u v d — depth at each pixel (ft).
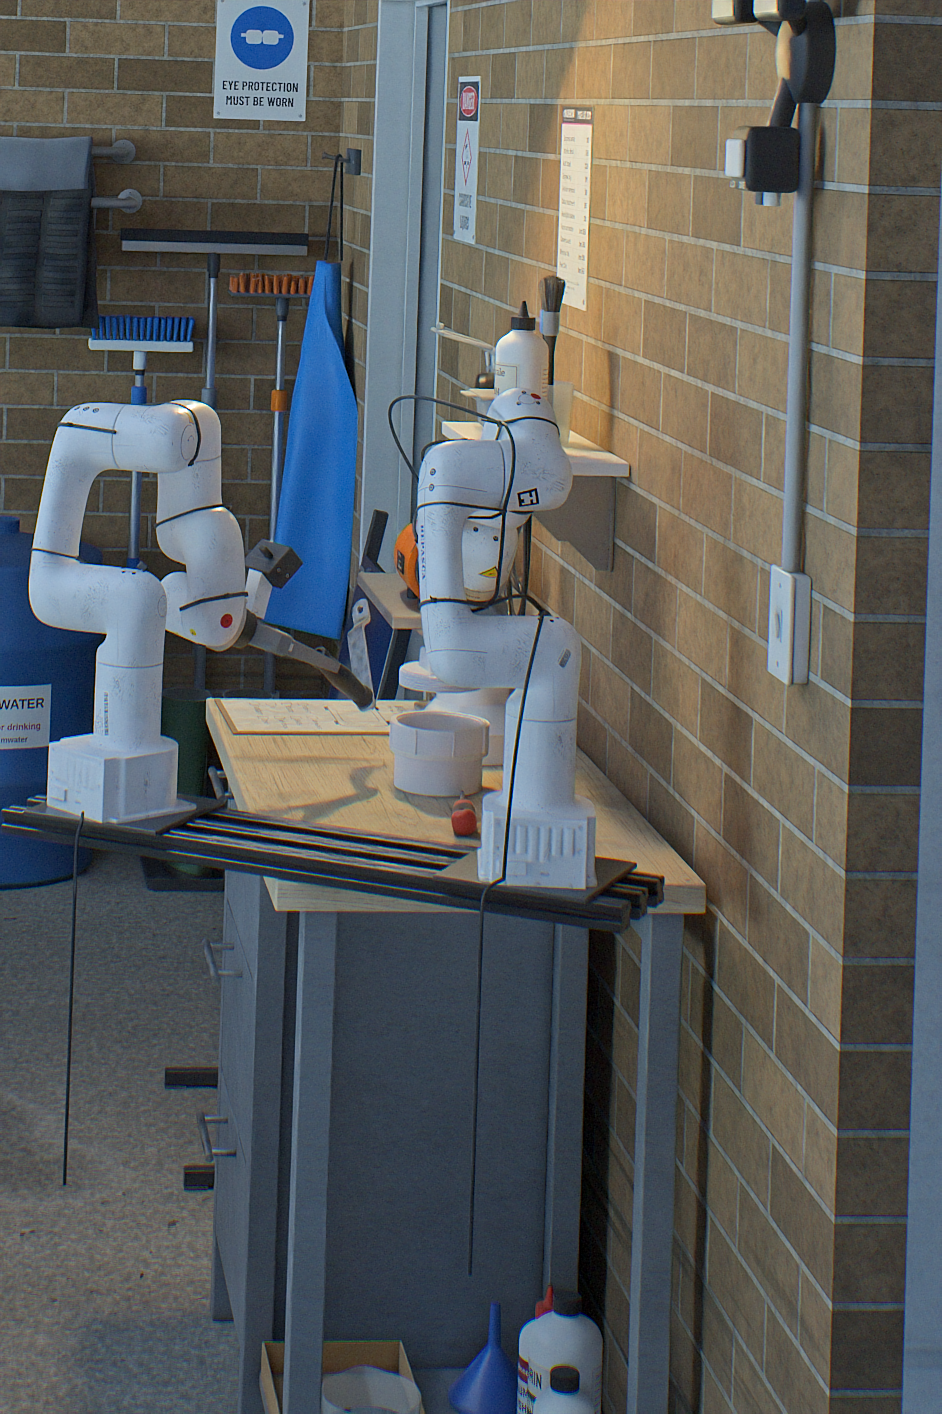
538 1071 12.646
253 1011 12.424
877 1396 9.439
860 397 9.436
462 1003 12.611
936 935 9.459
